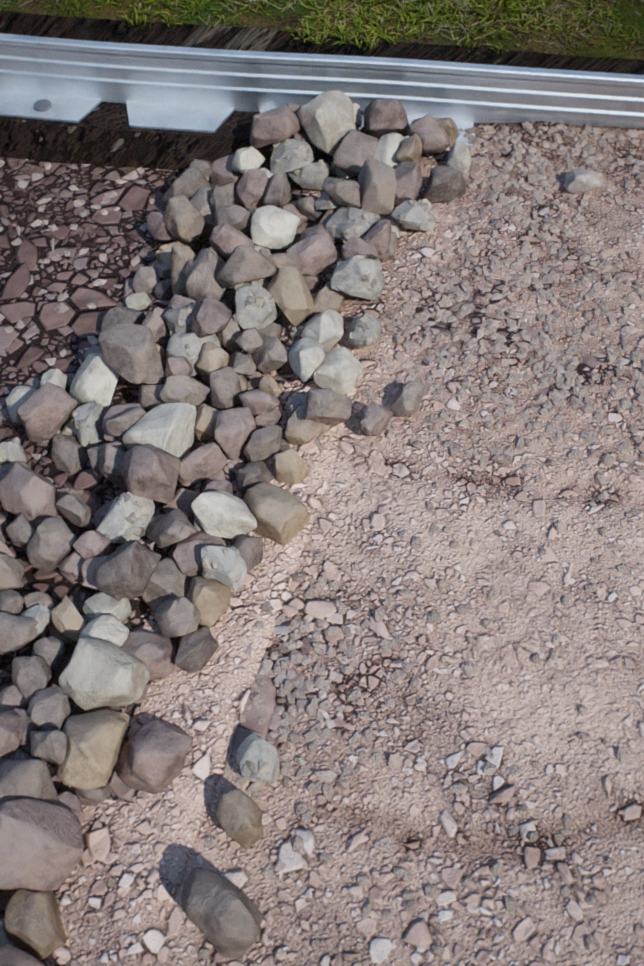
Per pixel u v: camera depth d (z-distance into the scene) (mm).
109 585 883
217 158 1322
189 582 929
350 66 1257
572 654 879
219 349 1067
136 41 1336
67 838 766
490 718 849
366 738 841
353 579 934
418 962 744
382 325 1093
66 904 779
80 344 1166
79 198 1316
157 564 909
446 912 763
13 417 1080
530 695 860
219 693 873
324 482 998
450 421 1031
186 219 1202
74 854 764
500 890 769
